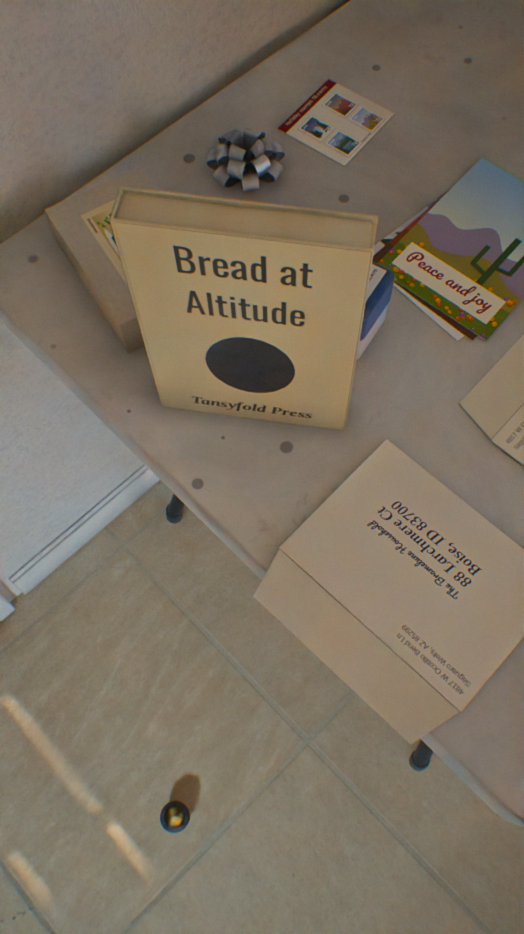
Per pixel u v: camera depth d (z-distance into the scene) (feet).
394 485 2.195
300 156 2.703
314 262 1.625
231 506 2.189
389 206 2.611
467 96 2.808
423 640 2.021
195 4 2.579
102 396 2.334
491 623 2.037
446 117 2.769
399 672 1.993
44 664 4.423
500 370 2.349
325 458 2.244
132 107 2.683
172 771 4.189
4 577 4.312
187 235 1.611
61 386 3.486
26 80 2.312
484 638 2.022
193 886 3.970
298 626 2.053
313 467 2.234
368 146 2.718
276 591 2.088
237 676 4.383
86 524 4.537
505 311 2.425
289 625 2.055
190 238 1.618
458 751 1.924
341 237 1.595
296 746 4.232
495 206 2.591
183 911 3.926
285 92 2.827
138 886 3.973
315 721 4.282
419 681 1.982
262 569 2.132
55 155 2.581
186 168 2.688
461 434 2.270
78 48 2.368
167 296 1.813
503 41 2.919
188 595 4.572
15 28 2.176
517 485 2.204
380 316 2.342
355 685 1.992
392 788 4.142
